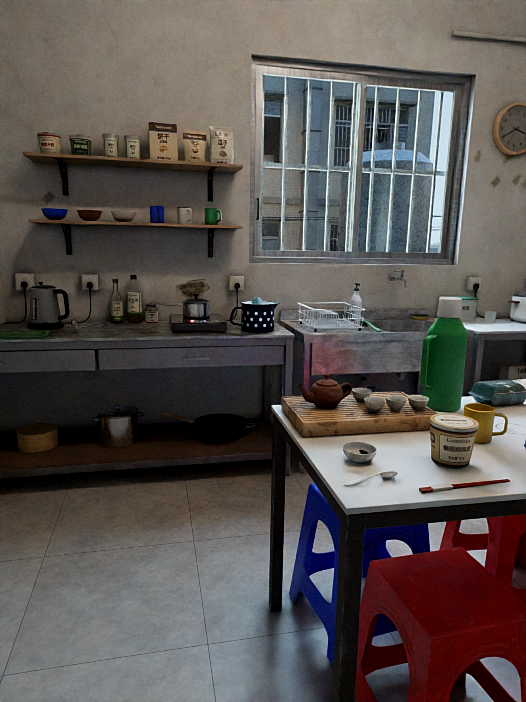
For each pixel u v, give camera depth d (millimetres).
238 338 2694
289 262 3279
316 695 1510
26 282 2882
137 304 2990
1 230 2858
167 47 2851
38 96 2770
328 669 1601
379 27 3065
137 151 2792
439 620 1171
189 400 3269
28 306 2962
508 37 3195
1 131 2766
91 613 1820
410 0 3072
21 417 3076
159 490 2715
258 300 2856
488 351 3653
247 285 3202
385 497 1113
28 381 3043
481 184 3393
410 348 2914
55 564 2088
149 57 2842
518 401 1771
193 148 2856
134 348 2598
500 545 1726
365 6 3026
